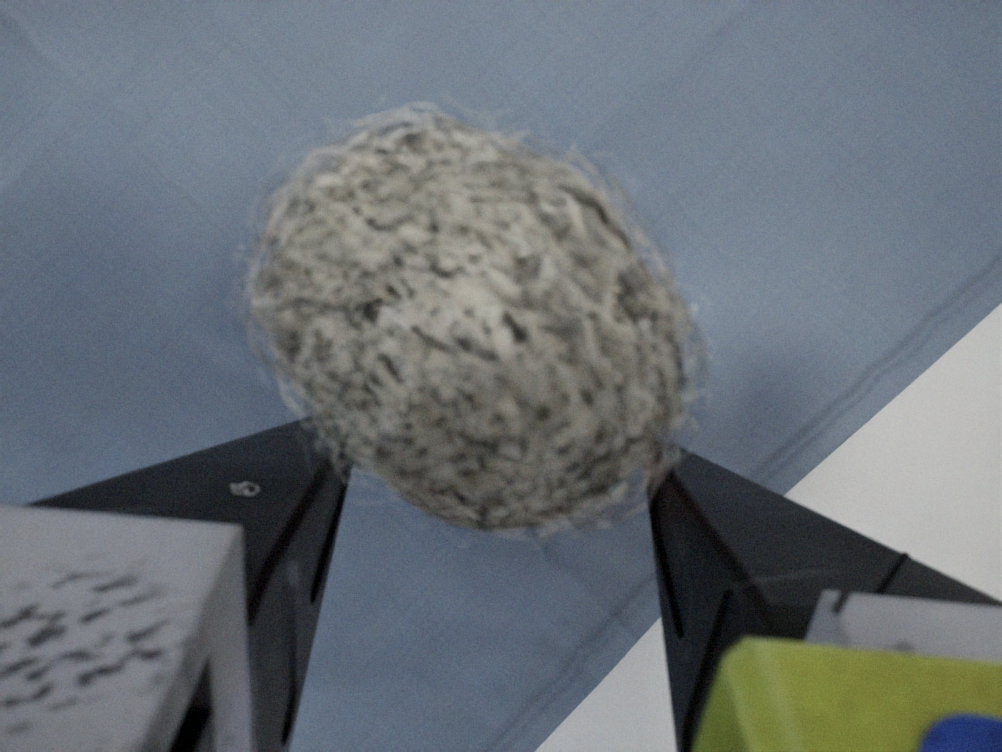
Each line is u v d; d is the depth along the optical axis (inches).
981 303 7.39
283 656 3.39
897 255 7.41
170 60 7.50
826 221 7.43
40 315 7.42
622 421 2.12
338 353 2.04
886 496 7.35
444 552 7.31
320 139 7.48
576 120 7.42
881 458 7.37
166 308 7.41
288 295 2.15
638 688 7.29
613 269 2.10
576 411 2.03
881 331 7.38
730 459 7.34
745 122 7.47
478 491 2.20
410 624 7.29
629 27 7.50
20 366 7.40
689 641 3.73
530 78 7.49
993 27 7.49
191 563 2.24
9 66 7.50
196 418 7.37
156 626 2.04
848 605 2.44
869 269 7.41
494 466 1.98
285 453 4.01
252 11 7.51
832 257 7.41
